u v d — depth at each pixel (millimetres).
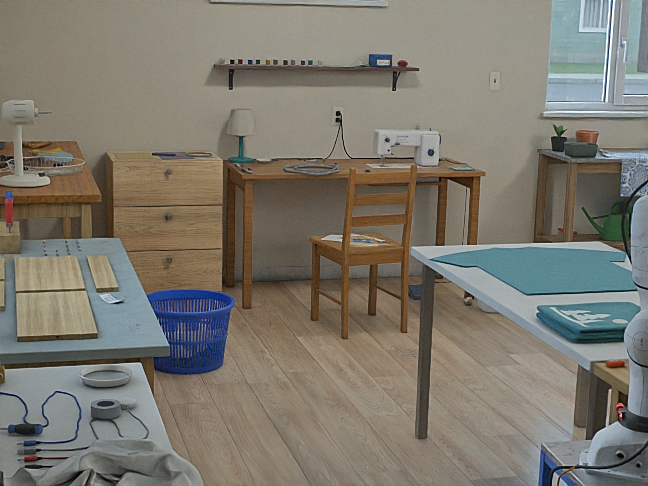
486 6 7170
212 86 6843
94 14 6591
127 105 6741
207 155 6598
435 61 7159
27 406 2681
